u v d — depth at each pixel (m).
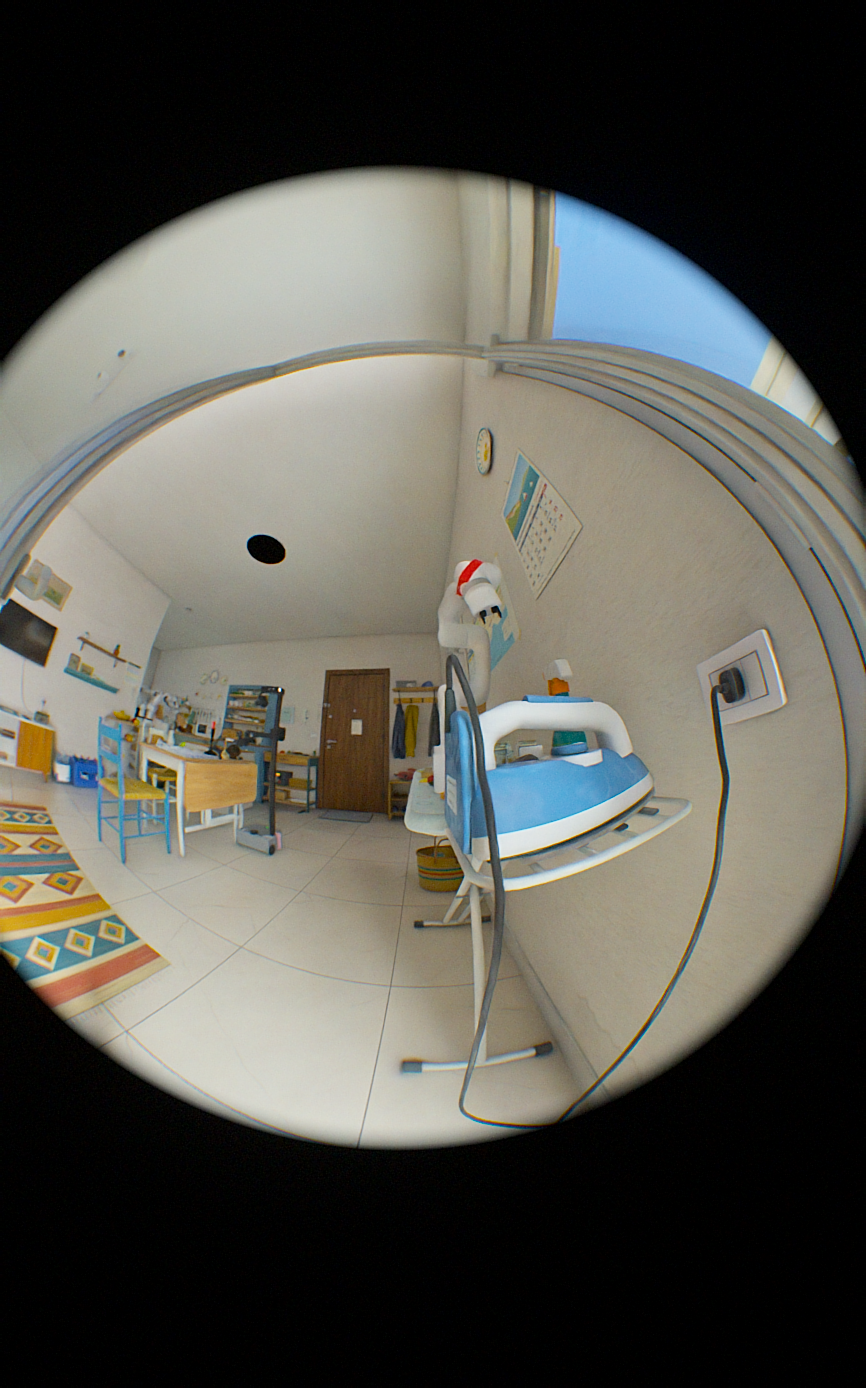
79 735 1.007
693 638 0.162
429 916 0.742
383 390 0.865
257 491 1.469
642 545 0.231
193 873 0.707
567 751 0.183
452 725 0.200
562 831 0.125
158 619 2.369
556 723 0.197
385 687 3.562
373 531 2.006
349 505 1.727
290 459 1.268
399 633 3.902
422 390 0.863
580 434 0.269
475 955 0.282
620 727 0.181
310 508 1.717
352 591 2.853
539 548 0.576
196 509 1.457
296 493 1.559
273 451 1.177
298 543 2.078
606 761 0.164
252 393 0.724
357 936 0.580
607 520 0.297
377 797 2.961
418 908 0.820
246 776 1.597
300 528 1.909
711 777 0.104
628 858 0.198
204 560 2.074
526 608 0.727
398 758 3.157
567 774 0.155
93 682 1.303
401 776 2.846
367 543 2.143
